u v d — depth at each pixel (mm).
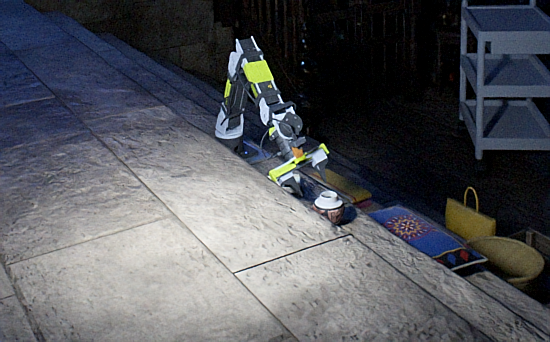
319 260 1707
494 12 4551
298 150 2275
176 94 3399
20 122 2588
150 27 5481
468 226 3080
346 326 1483
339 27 5794
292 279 1639
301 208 1942
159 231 1851
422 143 4719
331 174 2900
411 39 5344
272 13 5840
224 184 2083
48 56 3348
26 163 2263
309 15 4857
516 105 4776
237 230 1844
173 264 1710
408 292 1585
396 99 5485
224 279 1647
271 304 1557
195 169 2181
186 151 2305
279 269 1677
